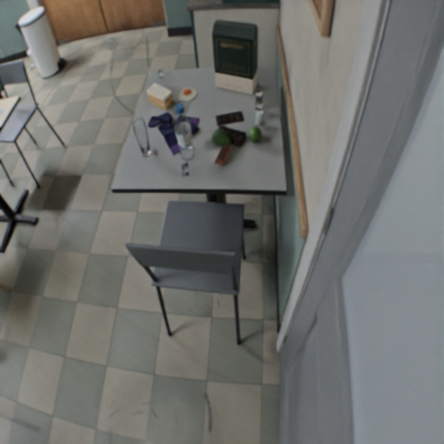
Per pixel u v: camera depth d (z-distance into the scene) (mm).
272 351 1536
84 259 1922
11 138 1969
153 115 1406
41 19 2839
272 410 1384
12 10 3229
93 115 2725
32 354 1605
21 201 2215
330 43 616
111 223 2052
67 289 1818
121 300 1757
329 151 666
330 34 610
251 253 1842
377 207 430
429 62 259
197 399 1445
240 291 1726
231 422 1375
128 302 1747
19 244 2037
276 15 1587
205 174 1183
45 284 1848
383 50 358
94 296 1782
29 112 2110
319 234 728
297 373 1003
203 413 1408
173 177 1191
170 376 1516
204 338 1606
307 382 833
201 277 1283
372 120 416
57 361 1581
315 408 711
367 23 373
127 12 3437
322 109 721
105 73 3114
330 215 648
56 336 1660
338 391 534
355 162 498
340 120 536
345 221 556
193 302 1717
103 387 1500
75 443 1346
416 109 301
